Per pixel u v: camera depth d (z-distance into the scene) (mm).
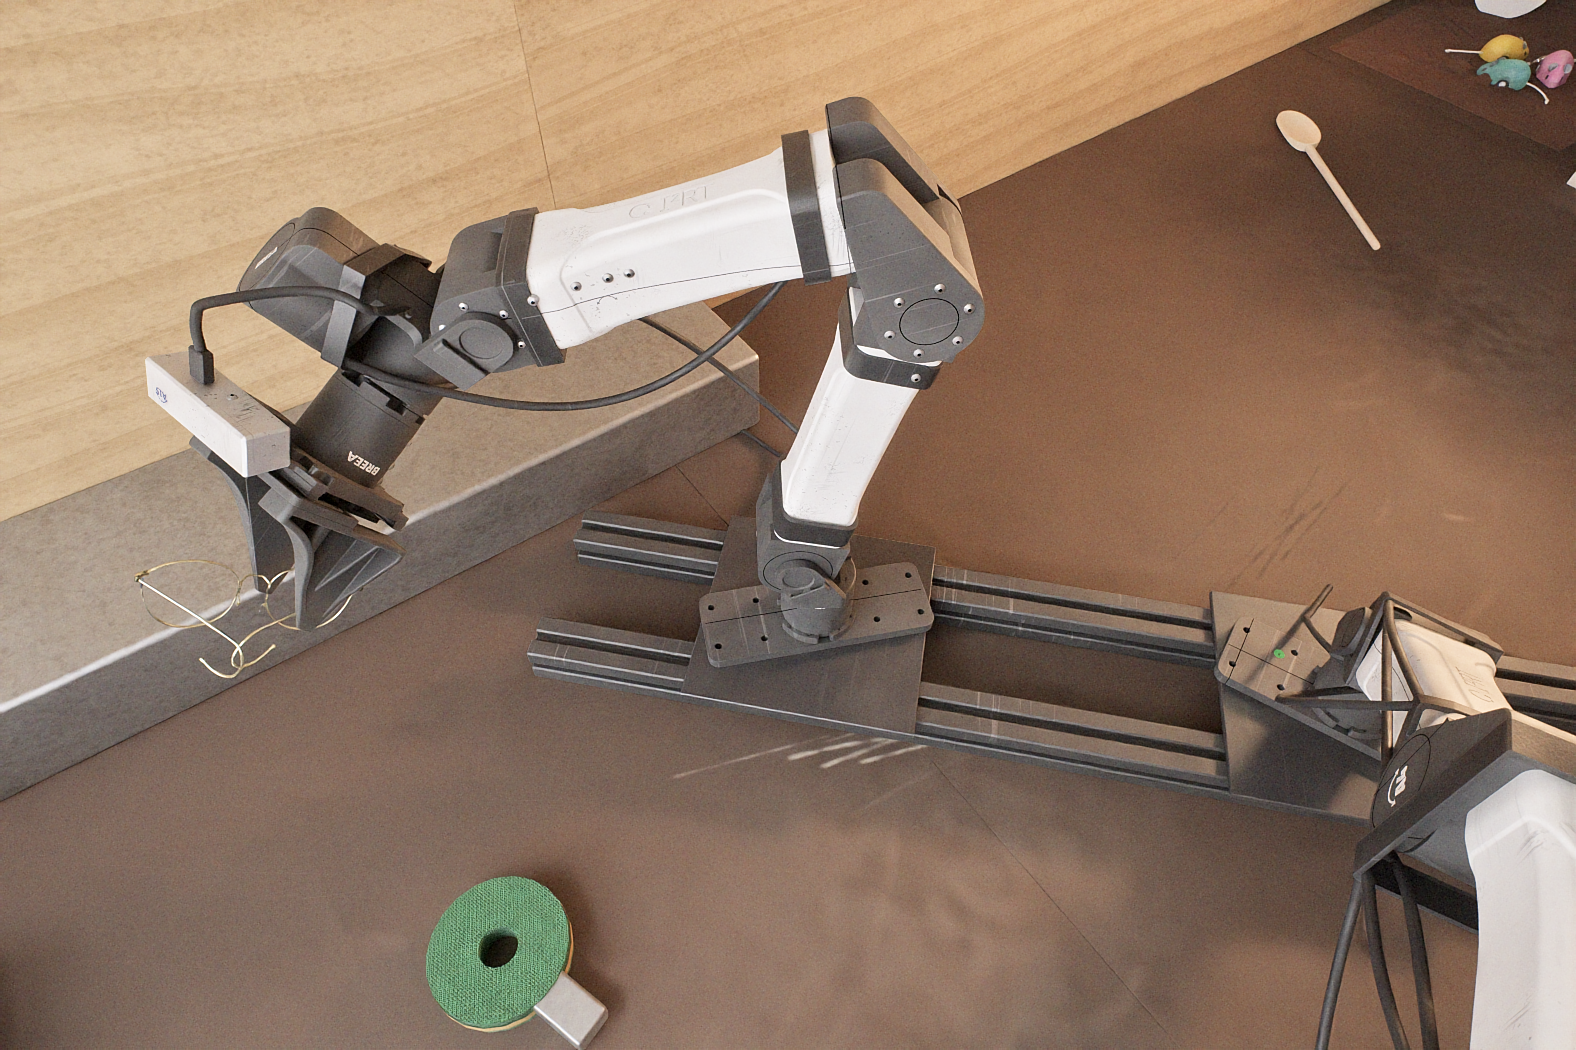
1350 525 997
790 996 716
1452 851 467
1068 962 734
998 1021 709
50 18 653
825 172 505
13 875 764
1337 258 1269
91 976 721
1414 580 957
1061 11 1223
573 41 868
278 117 768
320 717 847
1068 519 996
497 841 782
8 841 780
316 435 577
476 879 764
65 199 722
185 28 698
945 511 1000
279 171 794
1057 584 896
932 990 720
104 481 878
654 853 778
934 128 1222
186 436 895
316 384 938
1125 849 787
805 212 500
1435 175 1385
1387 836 468
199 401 510
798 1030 703
